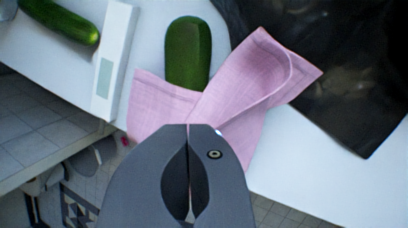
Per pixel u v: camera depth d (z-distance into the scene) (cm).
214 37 24.4
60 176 163.3
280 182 26.8
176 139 13.1
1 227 160.4
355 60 20.7
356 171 23.8
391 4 16.4
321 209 26.3
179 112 23.0
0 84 118.6
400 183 22.6
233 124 18.6
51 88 33.5
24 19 31.7
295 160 25.6
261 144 26.2
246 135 21.7
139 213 8.6
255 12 17.2
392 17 17.0
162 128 14.3
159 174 10.4
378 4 16.2
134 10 24.5
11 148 80.2
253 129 22.0
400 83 19.7
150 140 12.9
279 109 24.6
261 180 27.5
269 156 26.3
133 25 25.7
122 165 10.7
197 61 20.9
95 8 27.3
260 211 128.8
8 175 68.3
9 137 84.9
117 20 24.8
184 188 14.5
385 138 21.7
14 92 117.4
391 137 21.7
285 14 15.8
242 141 22.0
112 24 25.1
